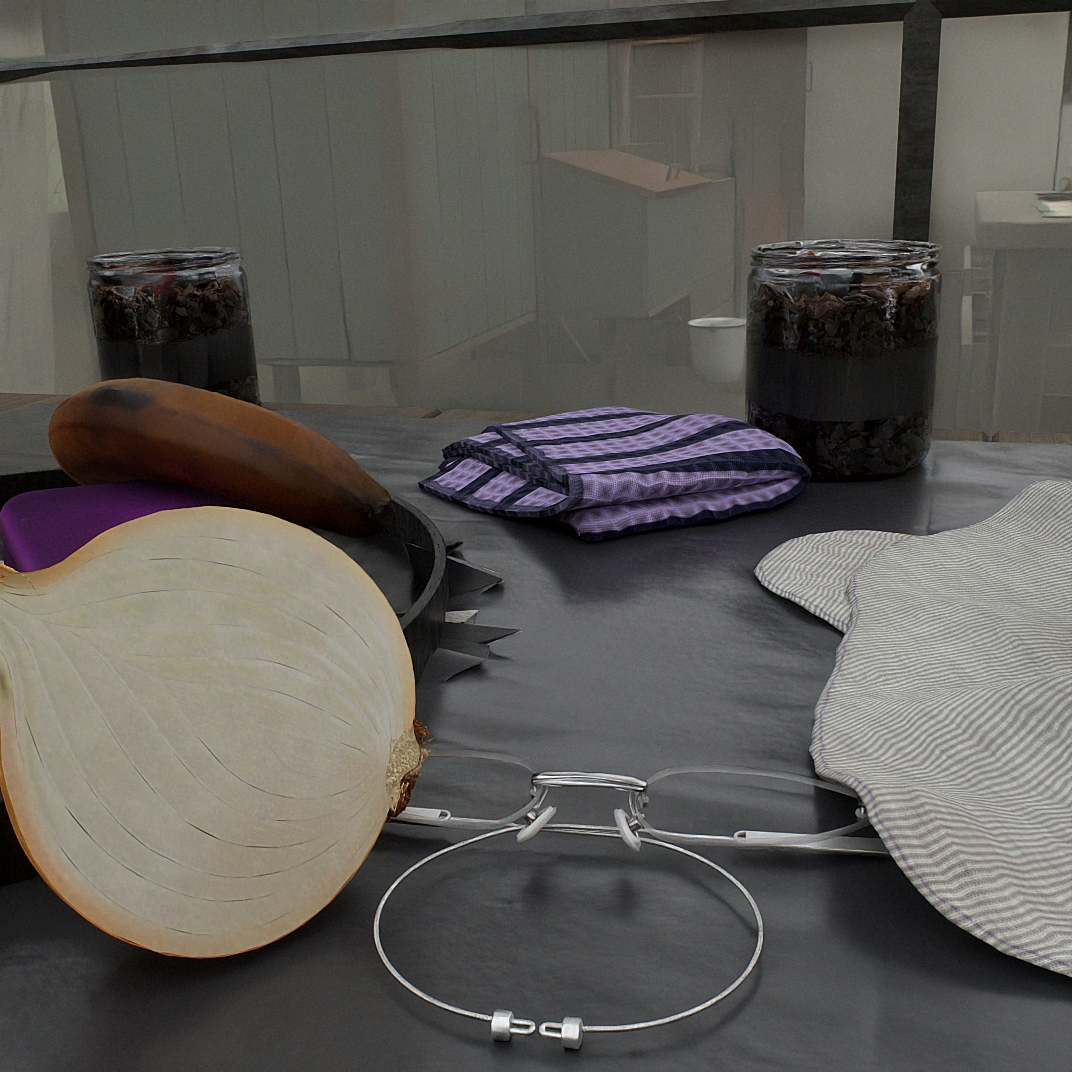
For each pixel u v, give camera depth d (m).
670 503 0.463
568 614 0.384
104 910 0.207
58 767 0.206
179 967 0.223
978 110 0.691
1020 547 0.405
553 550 0.444
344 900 0.243
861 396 0.500
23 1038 0.202
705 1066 0.195
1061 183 0.686
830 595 0.382
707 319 0.779
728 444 0.484
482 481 0.511
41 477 0.510
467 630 0.361
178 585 0.224
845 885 0.241
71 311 0.934
